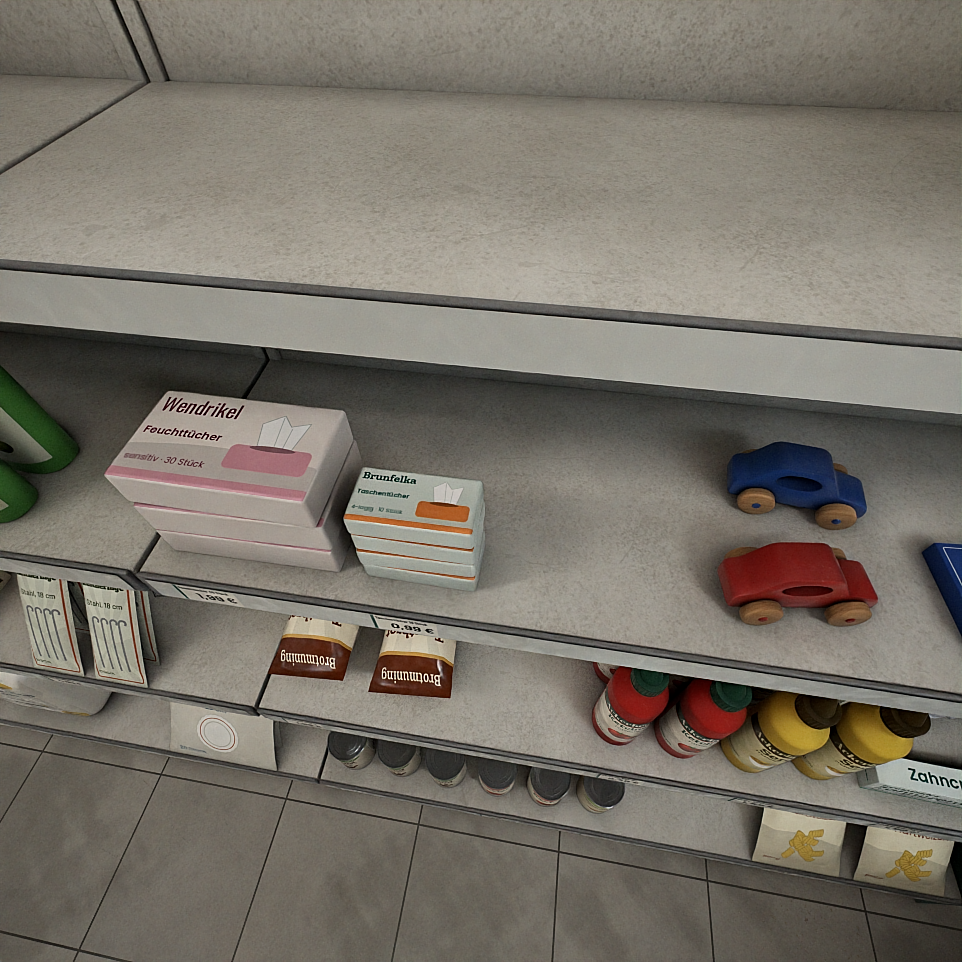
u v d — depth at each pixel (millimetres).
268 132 370
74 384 655
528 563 494
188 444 430
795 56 367
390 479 430
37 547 512
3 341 710
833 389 241
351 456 478
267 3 391
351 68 415
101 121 387
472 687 772
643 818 1004
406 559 445
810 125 364
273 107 400
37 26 427
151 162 342
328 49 408
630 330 233
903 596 468
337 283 253
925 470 555
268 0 390
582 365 253
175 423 445
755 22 357
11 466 563
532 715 747
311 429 439
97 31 423
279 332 267
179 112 396
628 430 595
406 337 257
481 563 489
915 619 455
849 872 950
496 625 455
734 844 977
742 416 606
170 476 410
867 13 345
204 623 838
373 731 735
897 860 907
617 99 400
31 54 444
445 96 410
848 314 233
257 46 414
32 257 272
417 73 411
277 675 786
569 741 726
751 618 440
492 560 496
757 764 657
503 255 266
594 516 525
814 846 919
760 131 359
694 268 257
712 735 596
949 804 667
